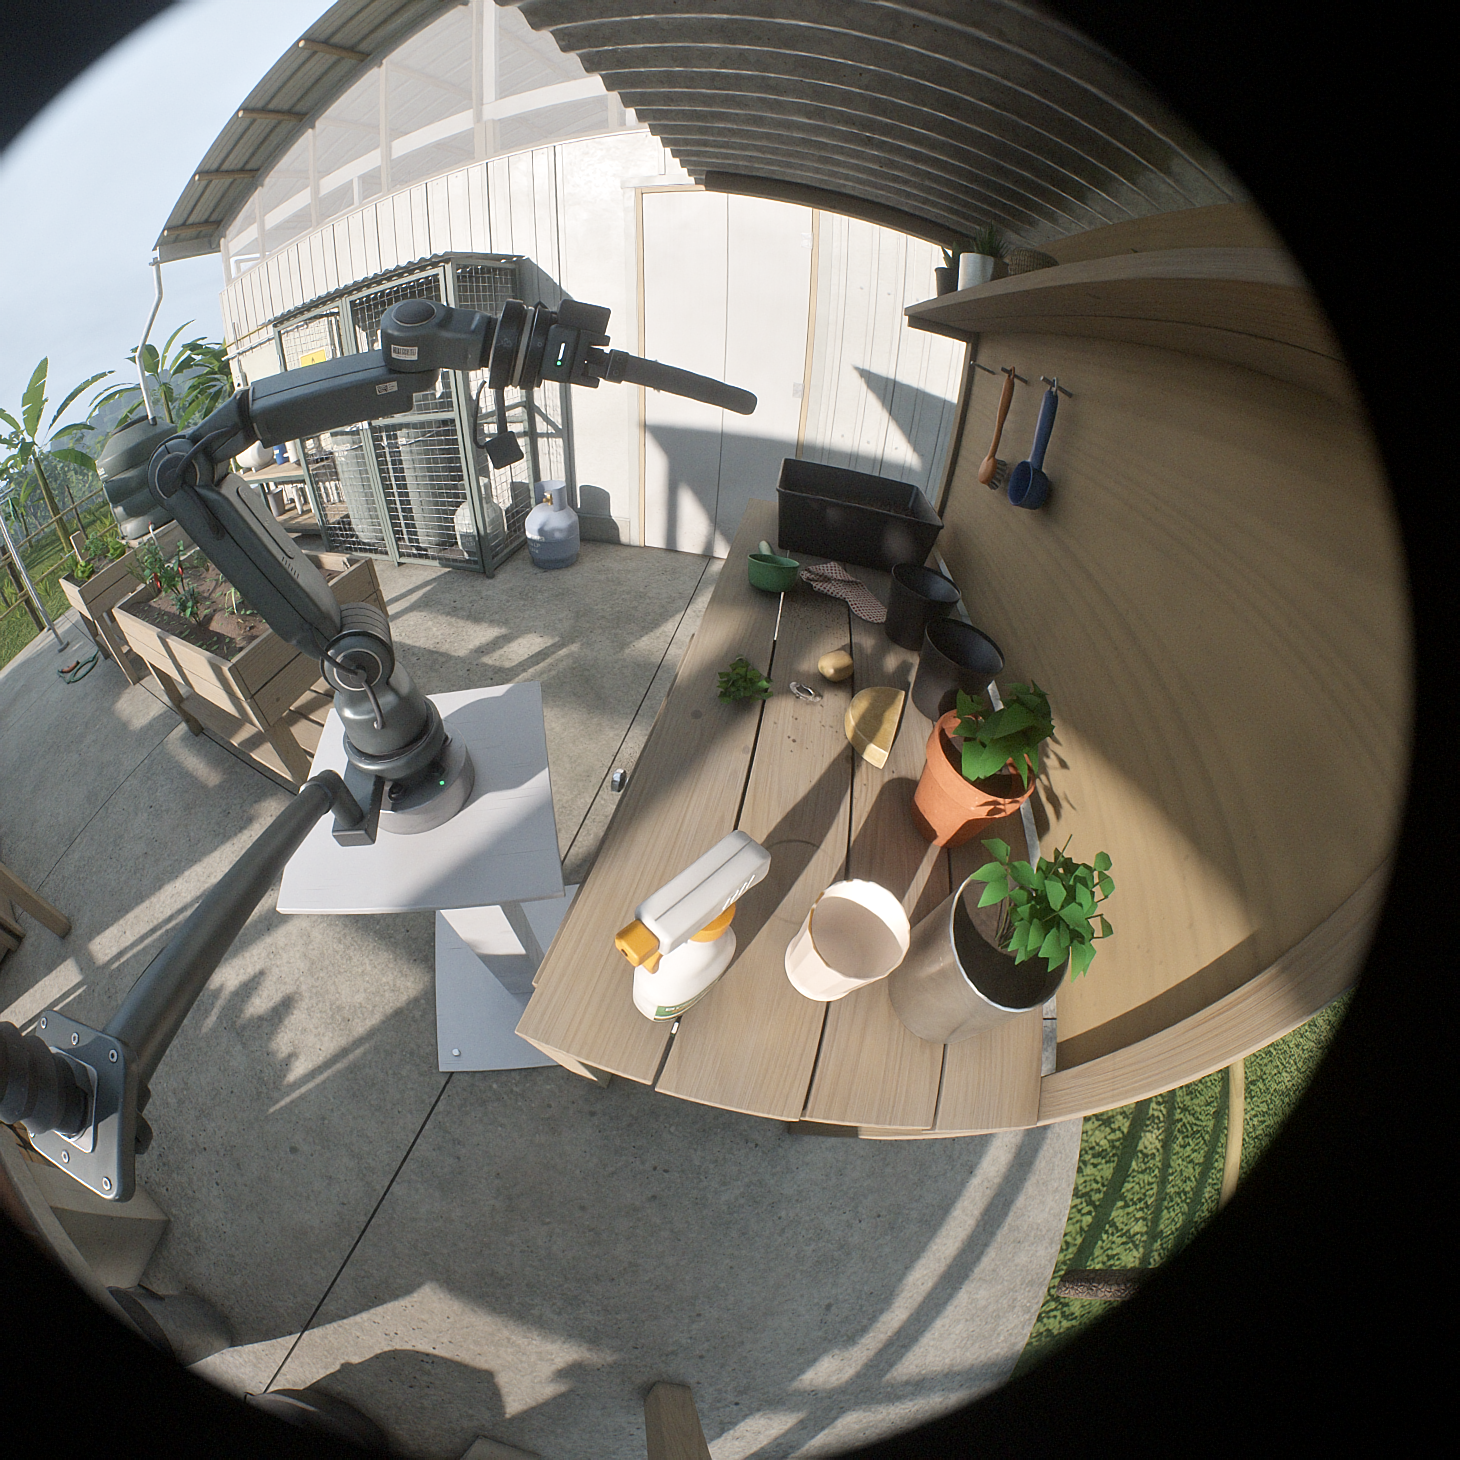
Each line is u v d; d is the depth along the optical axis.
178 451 0.225
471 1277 0.463
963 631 0.581
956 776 0.374
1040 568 0.518
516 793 0.543
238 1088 0.730
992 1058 0.254
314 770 0.565
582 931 0.404
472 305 2.228
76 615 3.048
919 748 0.549
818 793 0.510
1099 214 0.190
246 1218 0.432
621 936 0.195
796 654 0.704
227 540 0.278
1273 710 0.108
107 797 1.429
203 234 2.024
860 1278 0.389
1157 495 0.249
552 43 1.395
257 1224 0.430
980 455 0.752
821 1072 0.287
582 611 2.392
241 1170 0.543
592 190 1.618
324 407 0.276
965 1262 0.318
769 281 1.716
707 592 2.510
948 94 0.156
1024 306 0.313
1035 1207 0.356
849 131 0.342
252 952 1.061
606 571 2.706
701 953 0.263
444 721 0.569
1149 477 0.258
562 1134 0.783
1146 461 0.259
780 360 1.963
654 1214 0.619
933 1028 0.272
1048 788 0.426
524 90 2.039
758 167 0.597
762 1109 0.270
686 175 1.446
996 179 0.276
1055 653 0.462
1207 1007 0.089
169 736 1.750
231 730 1.513
